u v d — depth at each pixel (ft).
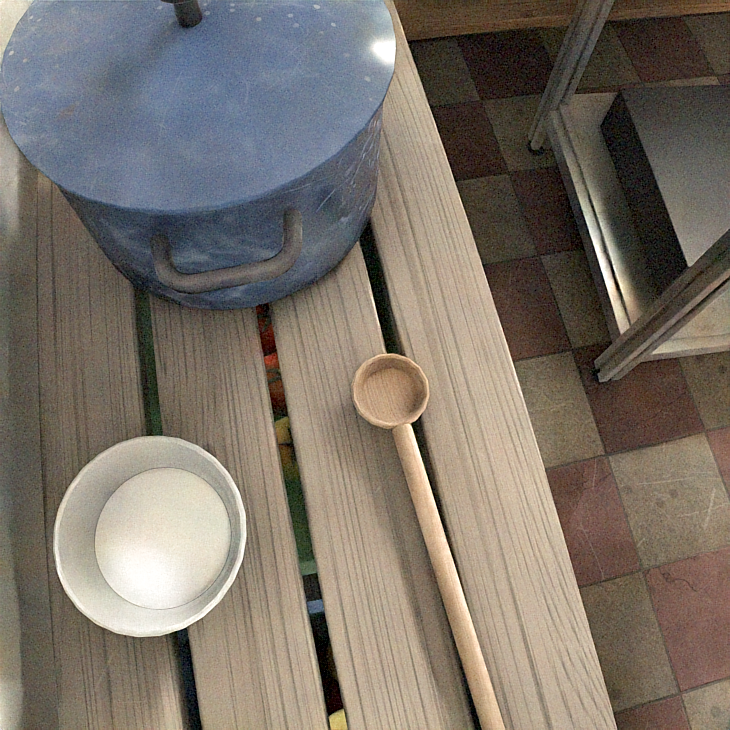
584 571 3.235
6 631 1.076
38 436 1.385
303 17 1.025
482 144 4.189
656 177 3.136
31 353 1.429
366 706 1.075
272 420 1.264
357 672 1.095
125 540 1.106
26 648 1.131
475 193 4.046
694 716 2.987
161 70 0.971
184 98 0.955
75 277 1.356
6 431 1.236
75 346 1.299
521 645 1.117
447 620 1.132
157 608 1.065
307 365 1.298
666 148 3.207
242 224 1.032
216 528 1.119
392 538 1.181
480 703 1.045
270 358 2.155
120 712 1.058
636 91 3.344
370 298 1.355
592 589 3.202
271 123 0.962
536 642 1.119
